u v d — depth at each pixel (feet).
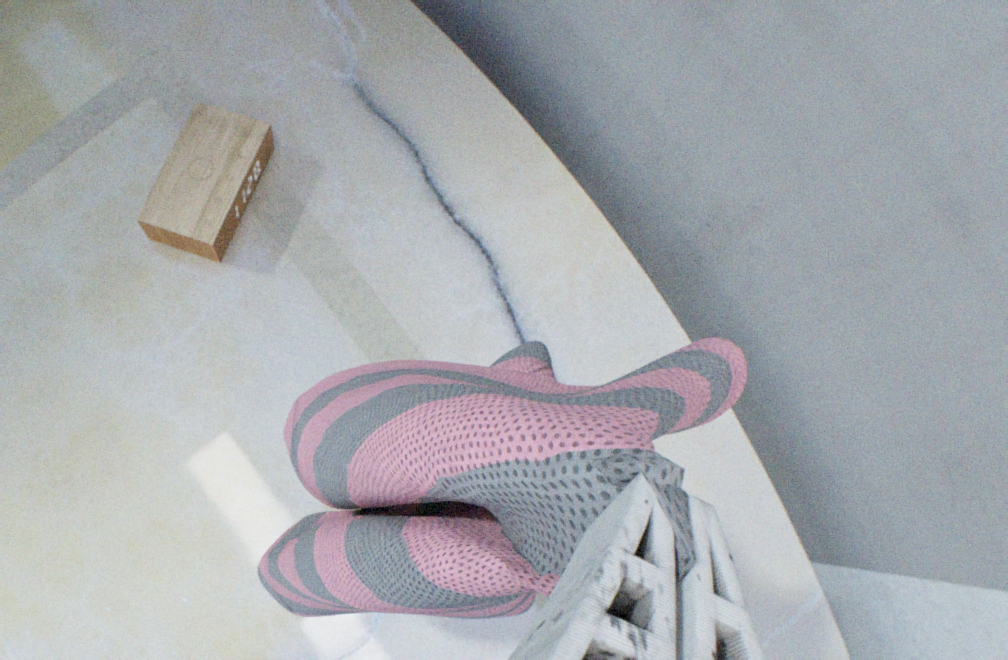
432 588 0.395
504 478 0.293
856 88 0.749
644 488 0.195
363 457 0.516
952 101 0.598
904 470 1.186
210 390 1.670
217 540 1.694
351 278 1.617
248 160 1.486
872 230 0.917
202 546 1.699
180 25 1.604
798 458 1.592
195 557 1.702
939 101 0.619
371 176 1.593
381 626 1.671
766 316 1.388
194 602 1.710
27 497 1.734
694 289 1.603
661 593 0.169
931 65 0.592
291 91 1.593
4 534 1.748
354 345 1.630
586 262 1.555
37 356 1.706
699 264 1.512
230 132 1.484
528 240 1.566
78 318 1.689
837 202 0.958
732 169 1.173
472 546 0.345
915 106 0.665
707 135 1.169
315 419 0.815
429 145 1.571
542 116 1.669
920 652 1.412
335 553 0.622
